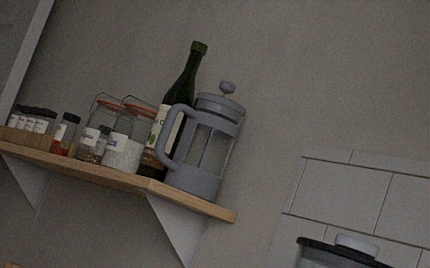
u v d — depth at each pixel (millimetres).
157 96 2021
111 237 1951
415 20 1460
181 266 1712
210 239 1672
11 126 2254
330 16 1638
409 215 1311
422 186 1312
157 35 2127
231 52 1851
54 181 2267
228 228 1642
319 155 1513
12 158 2234
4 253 2339
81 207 2107
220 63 1868
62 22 2607
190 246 1687
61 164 1811
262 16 1811
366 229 1367
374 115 1453
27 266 2210
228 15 1913
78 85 2365
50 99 2472
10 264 1992
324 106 1558
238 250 1596
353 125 1483
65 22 2590
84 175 1864
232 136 1632
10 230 2363
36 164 2213
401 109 1411
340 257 1084
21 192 2396
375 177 1392
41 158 1895
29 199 2268
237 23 1874
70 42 2509
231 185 1683
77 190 2153
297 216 1502
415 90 1402
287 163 1579
